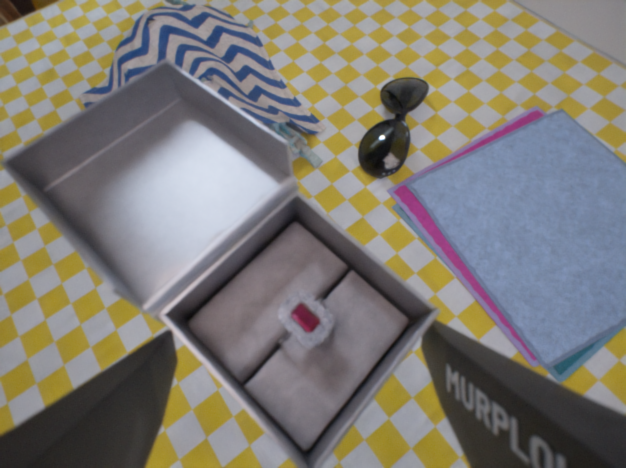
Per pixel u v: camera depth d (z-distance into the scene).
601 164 0.377
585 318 0.316
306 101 0.449
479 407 0.071
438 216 0.362
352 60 0.472
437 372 0.088
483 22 0.484
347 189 0.392
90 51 0.514
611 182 0.368
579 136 0.394
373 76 0.458
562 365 0.304
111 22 0.538
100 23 0.538
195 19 0.455
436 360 0.088
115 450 0.068
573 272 0.333
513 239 0.350
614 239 0.343
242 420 0.305
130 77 0.434
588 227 0.350
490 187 0.375
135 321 0.347
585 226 0.351
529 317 0.319
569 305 0.321
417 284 0.343
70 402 0.064
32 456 0.052
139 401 0.076
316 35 0.497
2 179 0.430
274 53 0.488
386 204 0.381
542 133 0.398
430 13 0.499
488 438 0.070
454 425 0.082
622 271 0.331
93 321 0.350
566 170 0.377
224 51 0.451
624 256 0.336
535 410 0.057
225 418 0.307
